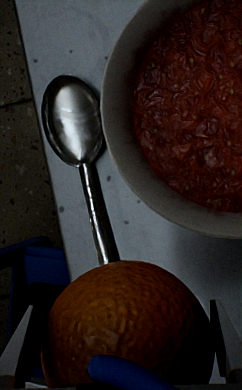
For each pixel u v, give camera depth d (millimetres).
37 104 432
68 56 424
